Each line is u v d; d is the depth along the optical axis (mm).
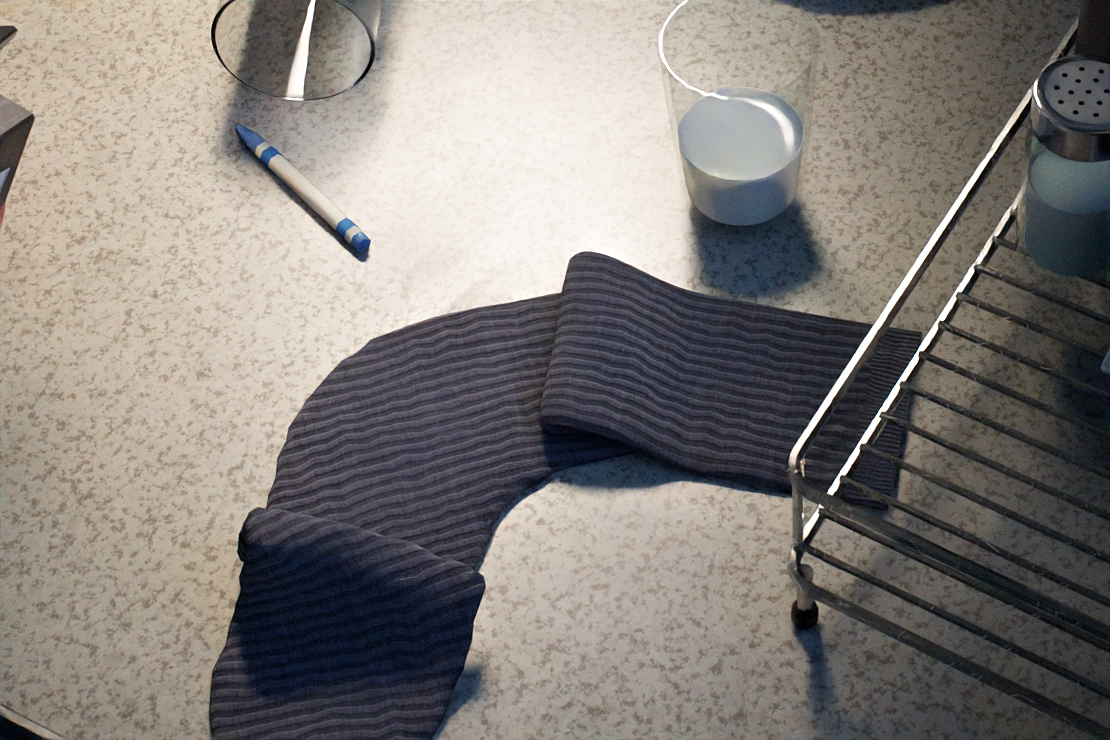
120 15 1129
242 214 1041
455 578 877
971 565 795
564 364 952
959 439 942
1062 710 824
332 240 1028
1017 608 849
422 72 1093
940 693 869
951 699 867
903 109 1060
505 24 1110
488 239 1024
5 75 1106
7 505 947
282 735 866
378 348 981
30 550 932
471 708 875
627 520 925
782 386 957
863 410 947
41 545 933
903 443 942
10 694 891
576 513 928
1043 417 946
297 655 888
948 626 887
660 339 968
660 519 924
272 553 874
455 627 875
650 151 1052
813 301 991
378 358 978
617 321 966
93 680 892
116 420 971
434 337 983
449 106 1077
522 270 1011
